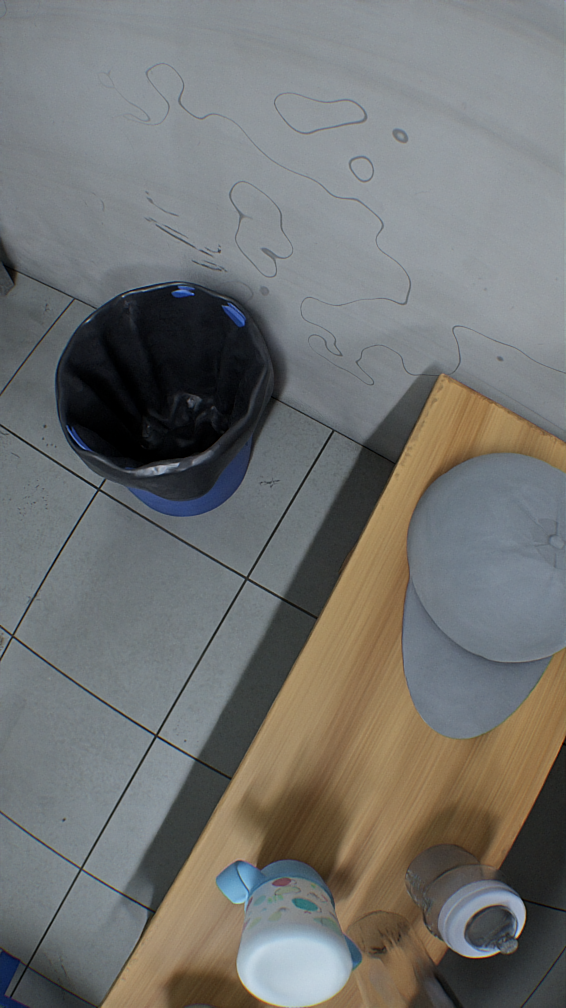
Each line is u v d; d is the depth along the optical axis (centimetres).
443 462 52.6
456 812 43.9
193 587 91.9
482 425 54.0
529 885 80.9
